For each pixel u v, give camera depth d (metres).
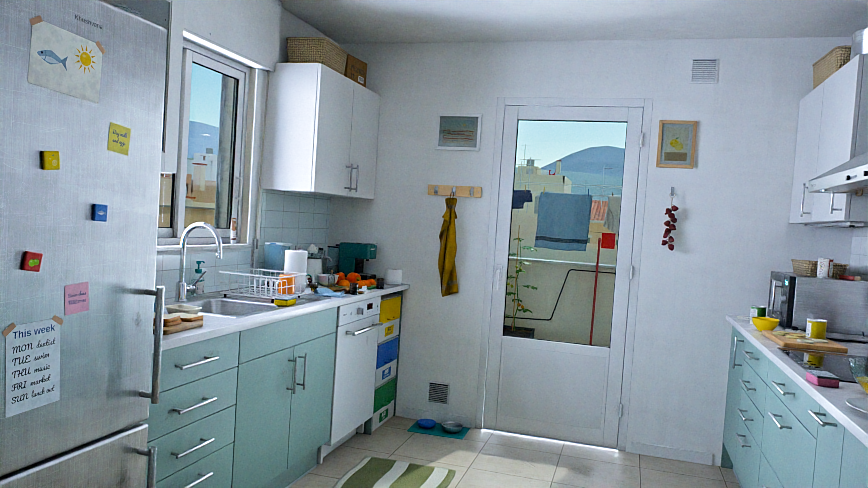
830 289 3.277
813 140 3.391
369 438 3.996
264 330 2.762
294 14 3.939
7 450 1.530
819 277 3.334
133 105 1.830
